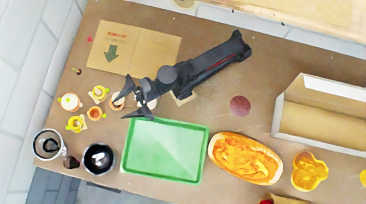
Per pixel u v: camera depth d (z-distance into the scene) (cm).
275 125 131.2
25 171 130.0
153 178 130.9
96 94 135.9
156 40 142.8
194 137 134.8
